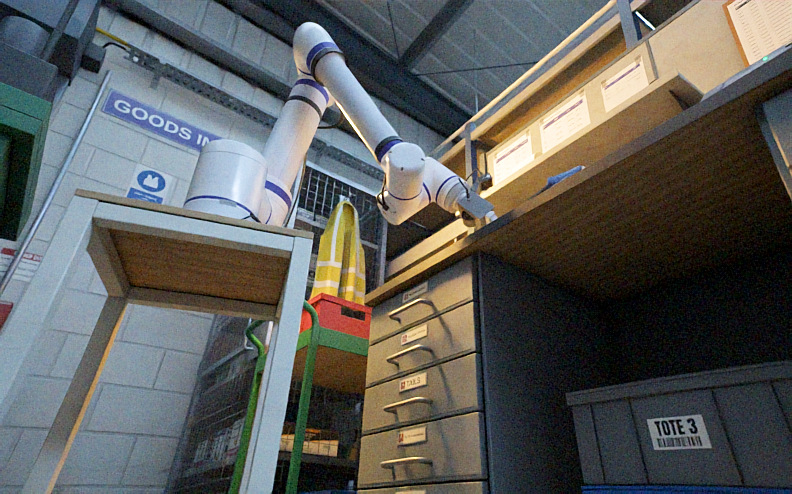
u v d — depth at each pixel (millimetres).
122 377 2722
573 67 2144
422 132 5414
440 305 1288
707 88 1503
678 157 935
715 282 1284
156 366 2830
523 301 1282
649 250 1228
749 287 1224
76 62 3077
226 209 1078
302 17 4504
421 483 1146
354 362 1851
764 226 1122
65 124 3069
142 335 2849
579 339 1364
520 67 5194
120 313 1150
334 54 1452
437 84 5485
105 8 3704
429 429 1169
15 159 1718
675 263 1279
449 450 1095
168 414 2778
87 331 2713
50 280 798
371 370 1463
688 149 916
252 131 3849
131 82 3421
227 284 1166
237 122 3804
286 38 4662
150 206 901
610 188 1019
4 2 2736
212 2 4318
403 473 1197
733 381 845
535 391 1173
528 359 1203
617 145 1594
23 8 2778
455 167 2735
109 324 1131
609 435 975
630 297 1449
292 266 929
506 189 1809
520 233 1182
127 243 1010
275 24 4546
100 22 3644
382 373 1410
